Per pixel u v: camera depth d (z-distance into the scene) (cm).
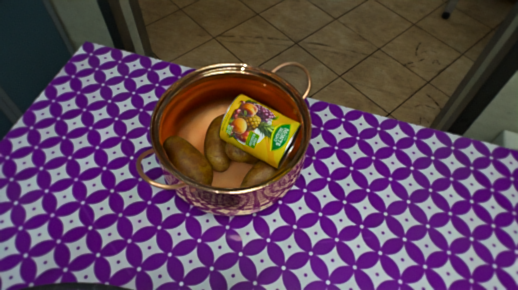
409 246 58.2
